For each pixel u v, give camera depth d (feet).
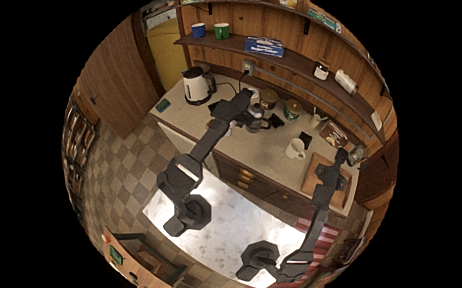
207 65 3.181
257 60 2.620
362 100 1.577
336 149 2.604
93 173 5.410
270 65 2.570
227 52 2.778
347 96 1.561
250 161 2.587
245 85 3.294
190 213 1.896
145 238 4.380
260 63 2.665
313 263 3.688
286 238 2.186
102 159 5.766
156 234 4.517
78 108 3.938
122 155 5.849
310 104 2.746
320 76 1.579
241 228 2.316
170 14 5.913
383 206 2.414
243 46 1.937
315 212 1.107
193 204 2.241
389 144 1.436
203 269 3.970
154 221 2.329
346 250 3.113
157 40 3.856
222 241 2.220
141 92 5.582
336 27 0.596
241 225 2.338
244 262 2.004
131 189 5.222
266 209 4.963
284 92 2.917
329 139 2.598
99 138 6.319
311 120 2.711
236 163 2.580
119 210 4.773
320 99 2.485
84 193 4.775
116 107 4.701
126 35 2.507
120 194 5.093
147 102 6.301
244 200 2.516
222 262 2.034
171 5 4.649
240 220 2.375
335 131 2.343
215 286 3.543
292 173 2.482
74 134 4.281
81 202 4.385
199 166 1.323
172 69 5.301
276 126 2.752
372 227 2.534
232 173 3.694
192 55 3.304
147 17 4.367
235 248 2.159
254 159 2.600
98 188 5.088
